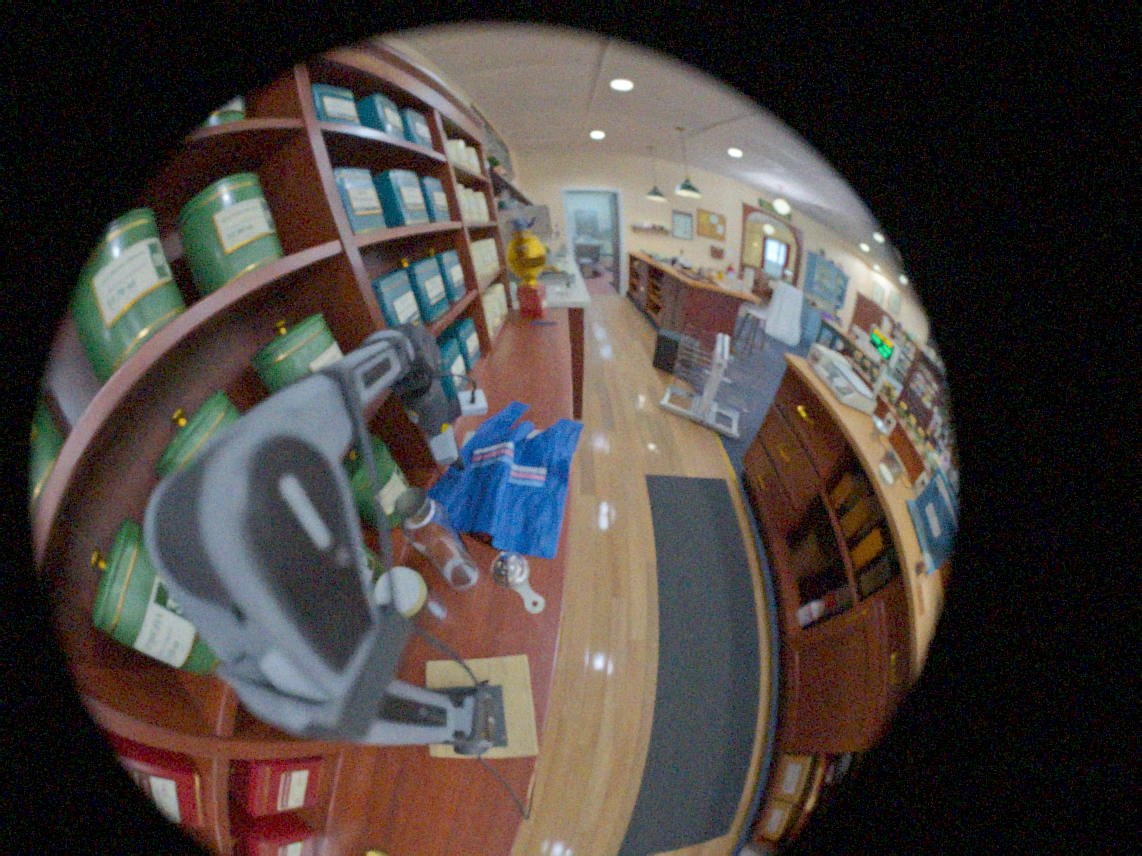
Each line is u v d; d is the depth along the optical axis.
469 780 0.252
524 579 0.450
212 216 0.080
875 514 0.331
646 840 0.351
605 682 0.958
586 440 1.870
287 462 0.067
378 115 0.157
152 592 0.097
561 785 0.683
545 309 1.204
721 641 0.903
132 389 0.076
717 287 1.582
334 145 0.159
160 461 0.133
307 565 0.068
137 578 0.085
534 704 0.321
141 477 0.151
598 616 1.156
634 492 1.537
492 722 0.226
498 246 1.048
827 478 0.607
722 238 2.387
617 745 0.756
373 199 0.294
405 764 0.272
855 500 0.492
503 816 0.204
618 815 0.509
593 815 0.542
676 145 1.010
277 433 0.065
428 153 0.339
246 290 0.154
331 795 0.204
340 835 0.152
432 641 0.130
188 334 0.113
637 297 3.588
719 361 1.311
